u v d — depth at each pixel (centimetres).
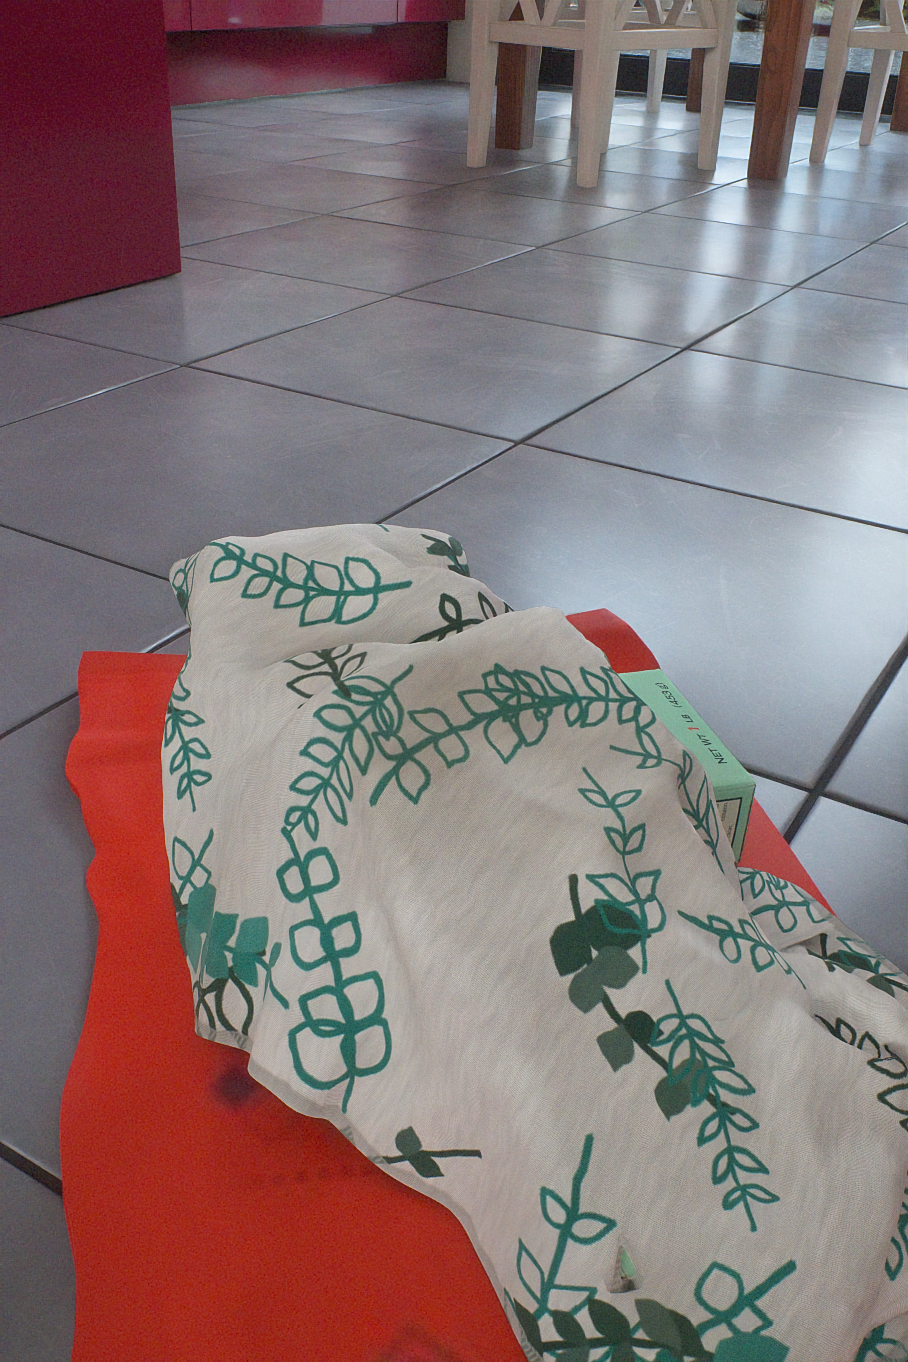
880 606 74.4
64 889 49.7
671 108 317.1
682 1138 33.1
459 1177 35.4
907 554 81.1
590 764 38.0
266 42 294.7
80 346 115.3
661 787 37.8
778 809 56.2
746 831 49.3
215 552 42.0
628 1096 33.1
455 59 357.8
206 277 140.6
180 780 41.2
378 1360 32.3
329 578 42.3
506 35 205.9
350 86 325.5
